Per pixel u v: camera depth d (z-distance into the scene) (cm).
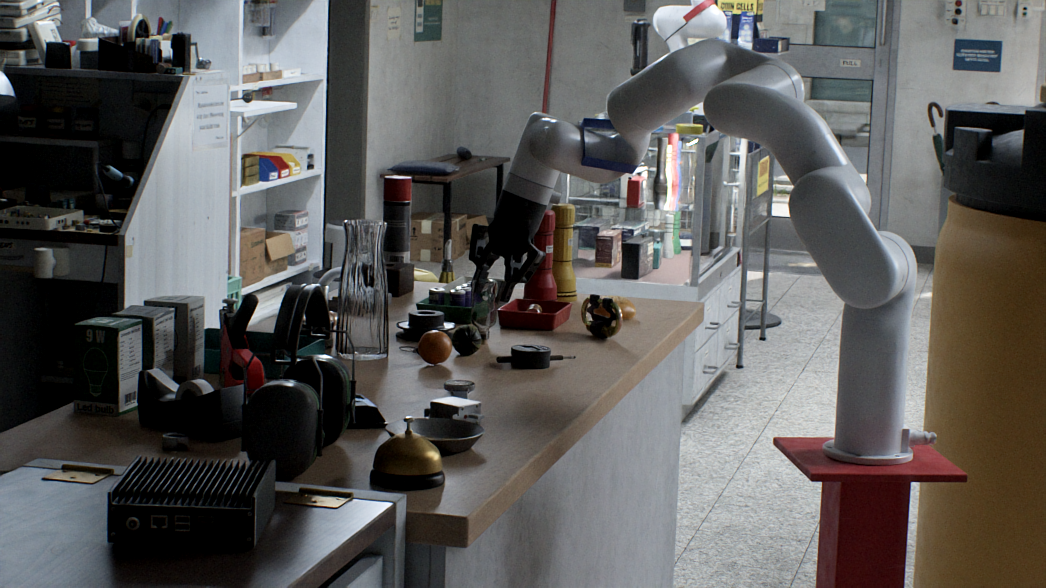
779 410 722.3
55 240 524.3
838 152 293.0
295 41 867.2
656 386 358.8
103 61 558.3
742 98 292.9
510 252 331.6
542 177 329.5
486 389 300.1
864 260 283.0
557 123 322.5
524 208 329.8
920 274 1061.2
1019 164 445.3
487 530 252.1
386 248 390.0
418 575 235.7
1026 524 449.5
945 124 476.2
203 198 566.4
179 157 548.8
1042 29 1082.2
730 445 666.7
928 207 1098.6
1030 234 445.9
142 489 208.3
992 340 453.1
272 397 242.4
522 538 270.1
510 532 263.5
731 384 764.1
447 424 269.0
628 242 694.9
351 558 214.6
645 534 358.6
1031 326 444.8
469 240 1078.8
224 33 775.0
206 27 776.3
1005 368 450.6
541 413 285.5
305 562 204.9
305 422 241.8
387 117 1036.1
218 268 580.3
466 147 1153.3
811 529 570.3
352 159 999.5
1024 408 447.6
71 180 592.7
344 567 231.1
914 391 763.7
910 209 1101.0
